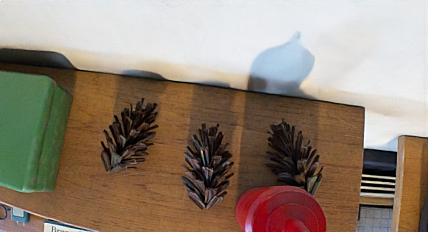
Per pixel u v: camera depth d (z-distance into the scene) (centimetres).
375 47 23.8
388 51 23.9
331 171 36.7
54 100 34.1
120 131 34.5
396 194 48.8
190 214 35.7
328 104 38.8
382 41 22.6
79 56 35.5
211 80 37.8
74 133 38.0
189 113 38.6
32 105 31.6
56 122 35.2
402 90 31.4
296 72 31.7
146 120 35.1
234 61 31.3
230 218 35.5
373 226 158.1
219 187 34.1
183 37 27.6
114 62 36.1
